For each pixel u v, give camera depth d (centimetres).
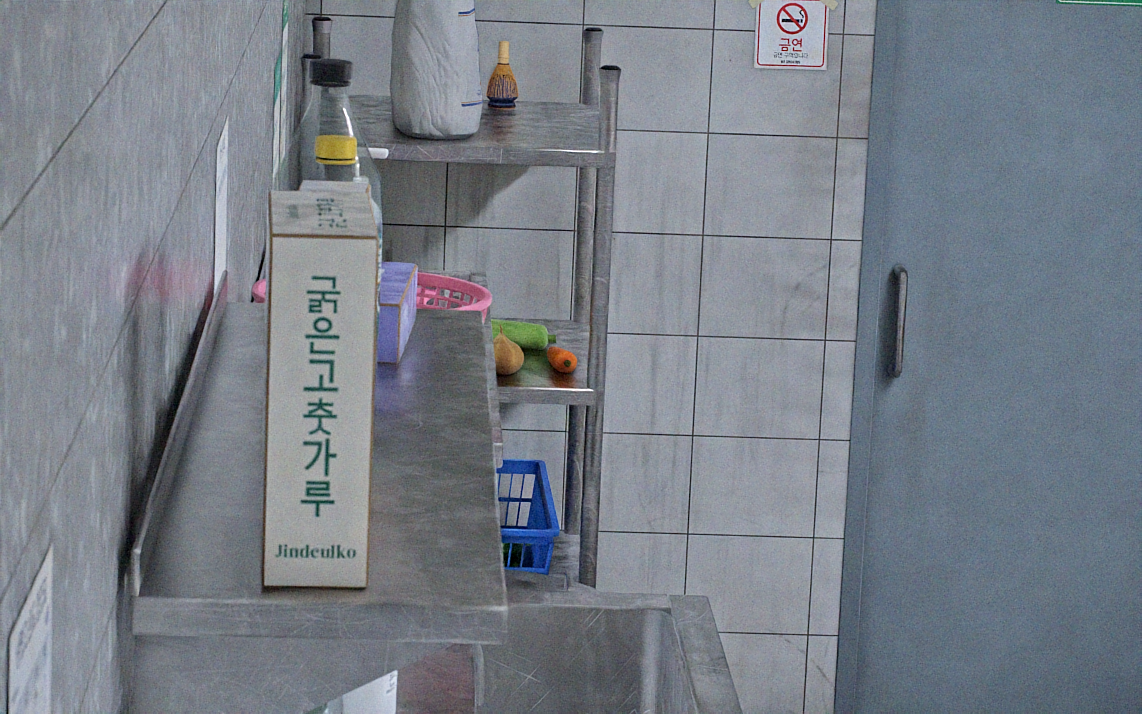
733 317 660.3
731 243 657.3
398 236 654.2
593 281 587.0
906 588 681.6
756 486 667.4
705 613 523.5
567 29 647.5
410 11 582.6
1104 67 661.9
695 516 668.1
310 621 252.0
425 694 339.0
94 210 223.2
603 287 586.6
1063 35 660.2
